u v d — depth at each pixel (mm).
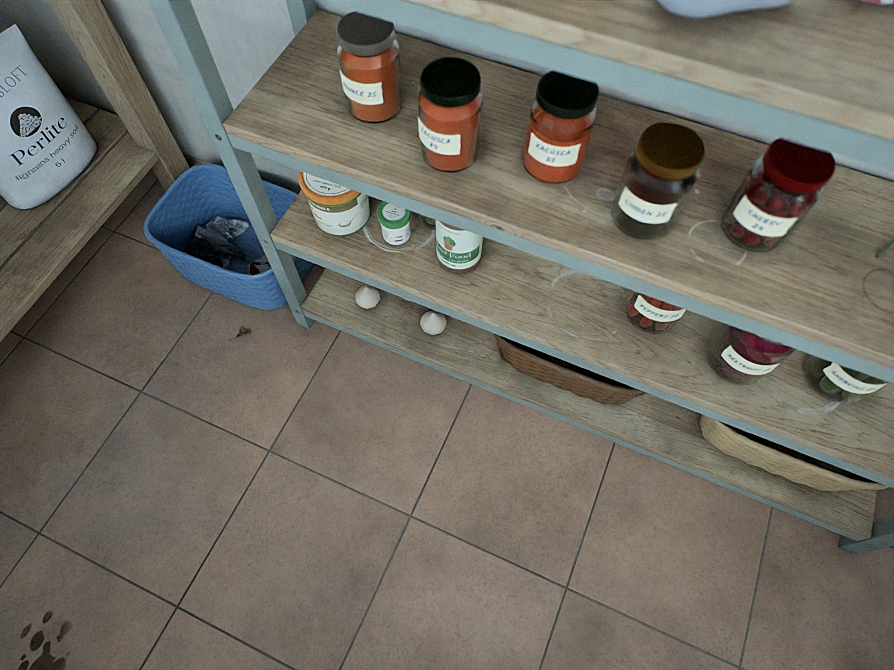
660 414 1098
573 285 946
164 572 1072
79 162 1229
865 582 1063
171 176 1350
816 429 840
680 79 473
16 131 1090
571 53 492
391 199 768
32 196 1187
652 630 1029
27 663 1007
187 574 1070
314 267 1361
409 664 1007
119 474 1150
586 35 473
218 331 1288
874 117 433
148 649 1017
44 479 1146
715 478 1065
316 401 1216
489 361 1146
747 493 1061
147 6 1050
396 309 1197
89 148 1246
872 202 723
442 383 1234
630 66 480
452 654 1013
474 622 1035
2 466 1157
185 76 730
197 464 1159
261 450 1171
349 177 766
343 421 1197
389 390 1227
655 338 904
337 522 1110
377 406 1212
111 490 1137
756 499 1067
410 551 1087
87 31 1033
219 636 1026
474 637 1025
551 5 484
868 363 653
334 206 914
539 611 1043
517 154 757
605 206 720
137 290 1334
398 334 1172
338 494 1133
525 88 810
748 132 776
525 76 820
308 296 1211
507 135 772
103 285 1340
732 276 676
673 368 882
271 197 1315
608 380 1083
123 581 1065
